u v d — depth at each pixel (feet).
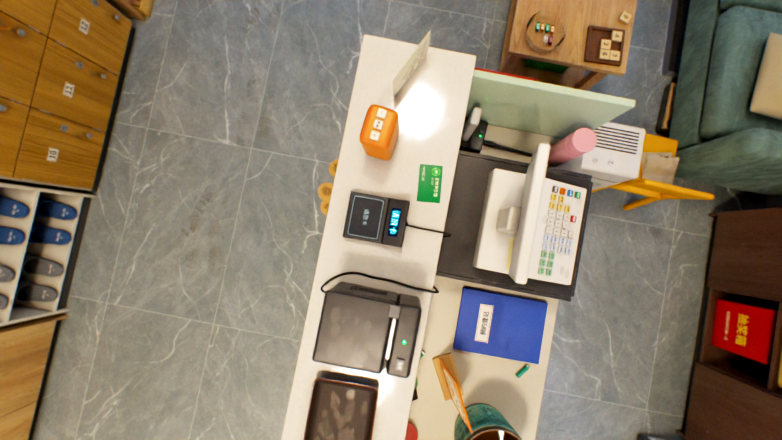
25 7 4.136
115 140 5.764
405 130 2.285
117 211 5.707
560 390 5.572
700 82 4.906
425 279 2.239
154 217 5.703
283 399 5.563
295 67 5.825
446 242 2.872
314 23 5.862
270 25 5.860
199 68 5.824
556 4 4.359
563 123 2.899
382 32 5.855
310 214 5.707
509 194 2.727
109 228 5.694
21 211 4.728
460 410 2.710
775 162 3.981
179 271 5.661
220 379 5.578
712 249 5.628
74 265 5.642
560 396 5.568
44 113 4.560
